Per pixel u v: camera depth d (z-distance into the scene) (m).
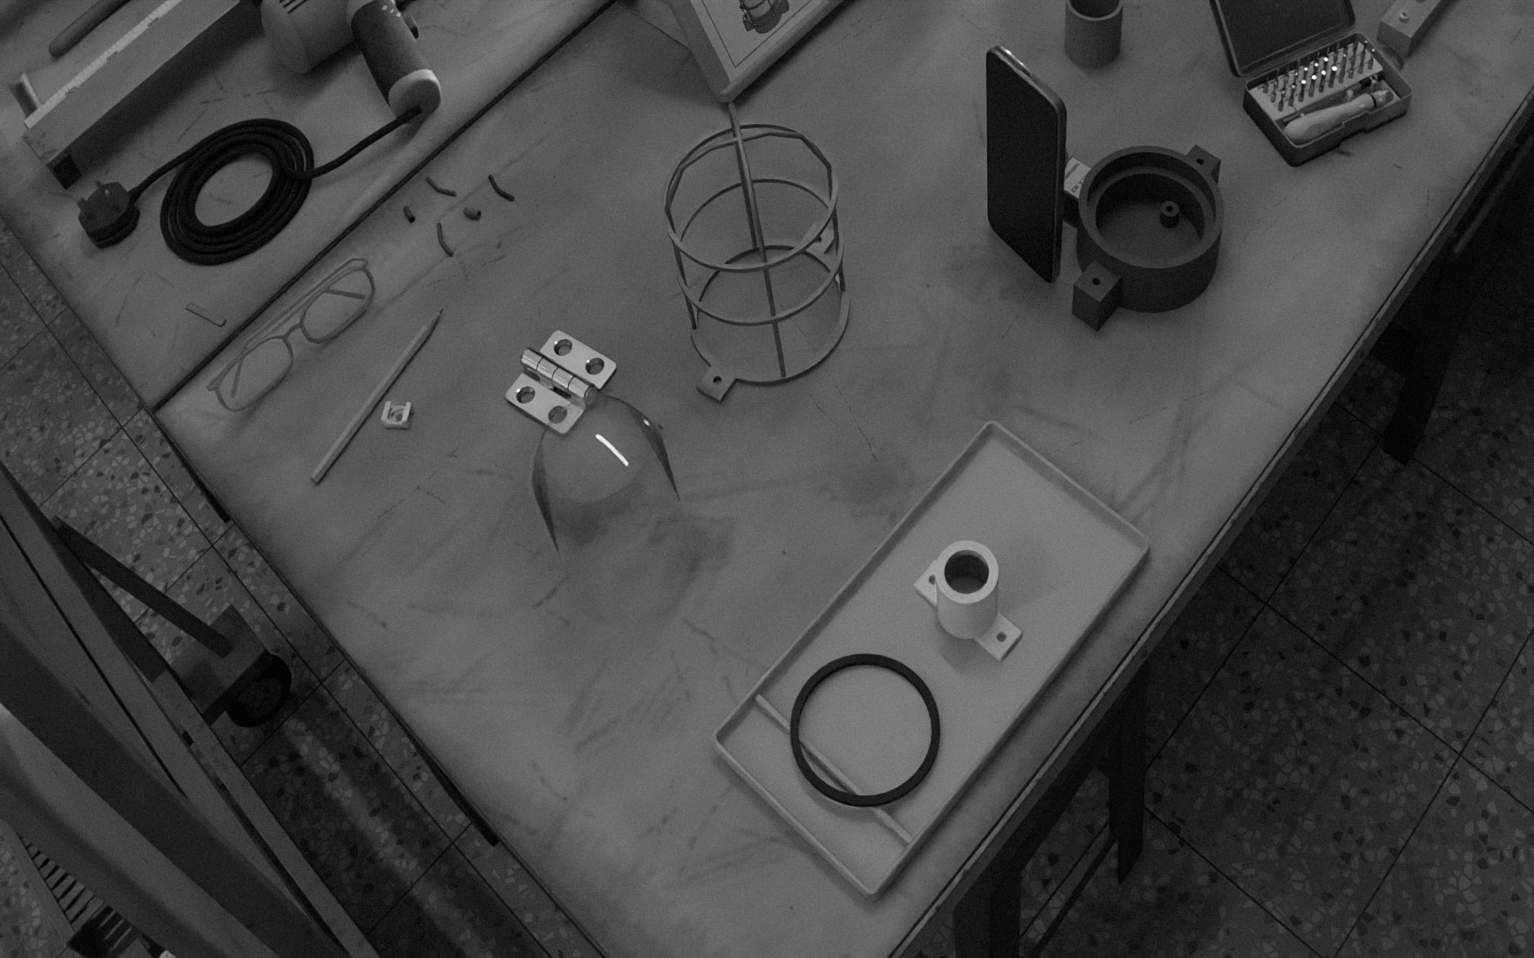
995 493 0.980
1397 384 1.955
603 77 1.244
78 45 1.385
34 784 0.805
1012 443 0.993
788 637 0.951
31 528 1.334
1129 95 1.158
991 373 1.037
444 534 1.026
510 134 1.223
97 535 2.107
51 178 1.285
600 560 0.999
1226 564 1.852
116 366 1.154
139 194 1.239
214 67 1.330
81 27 1.380
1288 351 1.014
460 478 1.048
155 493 2.133
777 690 0.928
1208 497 0.963
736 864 0.877
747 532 0.995
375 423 1.084
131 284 1.197
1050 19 1.214
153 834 0.840
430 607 0.996
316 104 1.279
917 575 0.957
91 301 1.194
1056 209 1.005
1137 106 1.151
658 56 1.249
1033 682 0.908
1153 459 0.984
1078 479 0.984
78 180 1.277
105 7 1.391
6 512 1.349
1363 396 1.953
